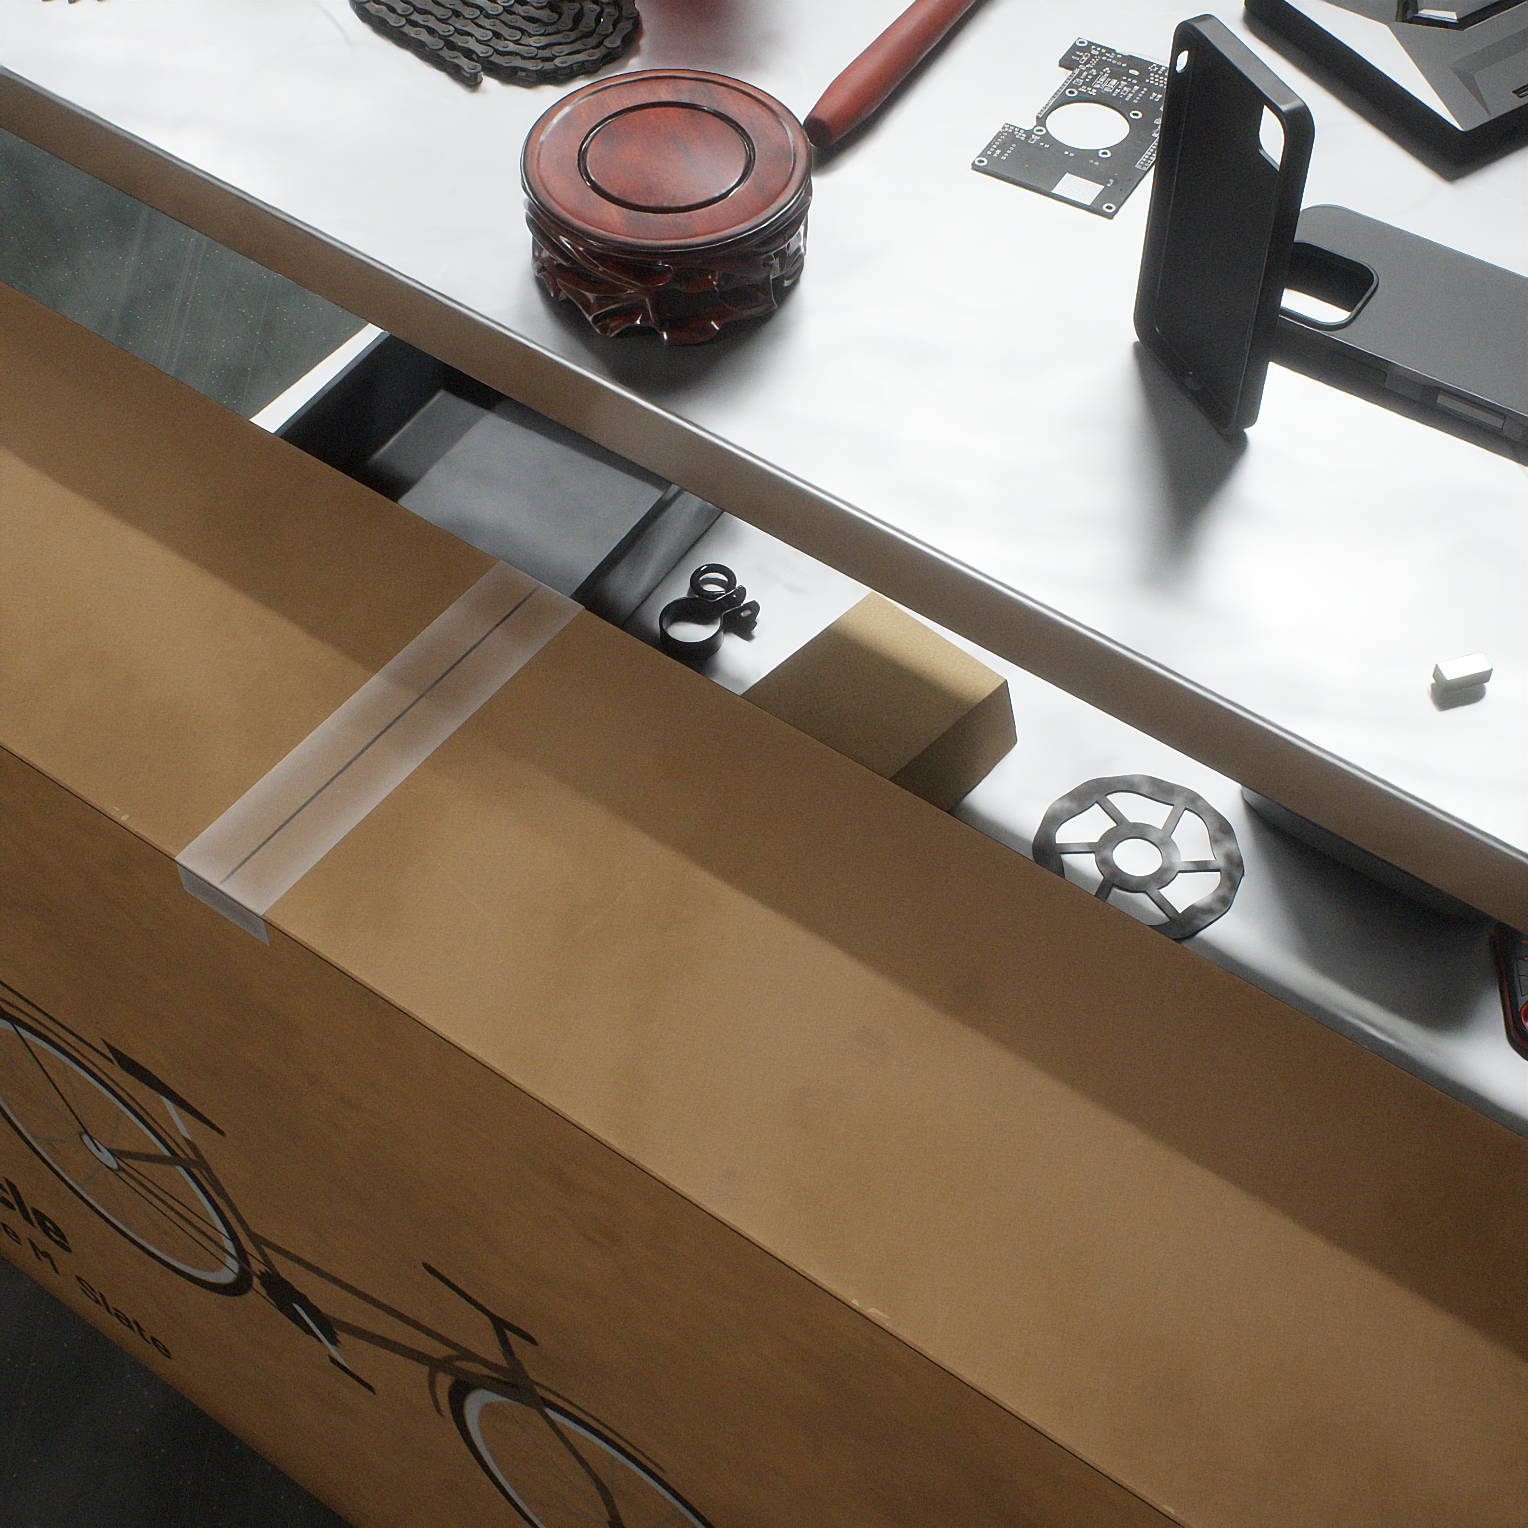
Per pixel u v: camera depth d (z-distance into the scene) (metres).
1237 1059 0.970
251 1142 1.219
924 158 1.121
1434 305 1.039
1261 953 1.659
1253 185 0.941
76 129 1.155
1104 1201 0.932
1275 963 1.654
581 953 1.001
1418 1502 0.860
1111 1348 0.895
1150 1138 0.948
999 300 1.062
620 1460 1.189
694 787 1.053
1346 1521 0.856
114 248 2.401
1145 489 0.993
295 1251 1.294
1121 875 1.697
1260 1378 0.888
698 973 0.995
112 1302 1.623
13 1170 1.554
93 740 1.069
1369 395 1.026
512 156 1.123
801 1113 0.955
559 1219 1.031
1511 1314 0.903
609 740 1.069
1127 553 0.971
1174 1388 0.886
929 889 1.020
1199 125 0.960
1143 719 0.959
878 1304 0.906
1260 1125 0.952
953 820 1.042
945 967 0.997
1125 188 1.104
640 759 1.062
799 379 1.032
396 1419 1.386
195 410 1.195
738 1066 0.968
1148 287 1.031
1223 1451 0.871
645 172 1.035
